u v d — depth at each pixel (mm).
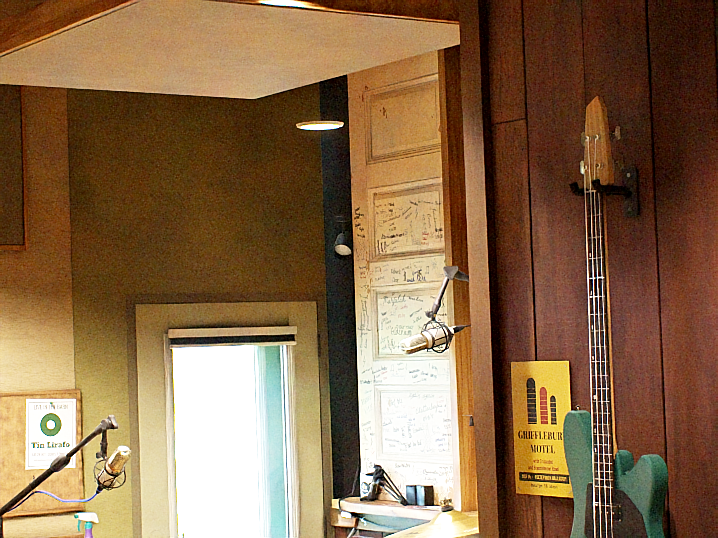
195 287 7425
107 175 7220
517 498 3965
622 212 3676
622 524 3524
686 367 3523
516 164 3964
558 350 3848
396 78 7426
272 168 7678
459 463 6877
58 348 7055
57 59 5273
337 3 4677
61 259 7084
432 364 7221
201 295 7438
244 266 7568
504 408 4003
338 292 7882
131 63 5392
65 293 7086
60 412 7032
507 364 3993
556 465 3850
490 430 4005
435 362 7204
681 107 3532
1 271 6935
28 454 6944
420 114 7291
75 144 7146
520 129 3952
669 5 3559
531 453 3921
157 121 7367
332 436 7927
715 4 3452
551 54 3863
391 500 7468
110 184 7225
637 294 3639
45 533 6977
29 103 7044
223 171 7536
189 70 5565
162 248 7346
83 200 7152
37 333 7007
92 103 7200
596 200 3583
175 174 7401
